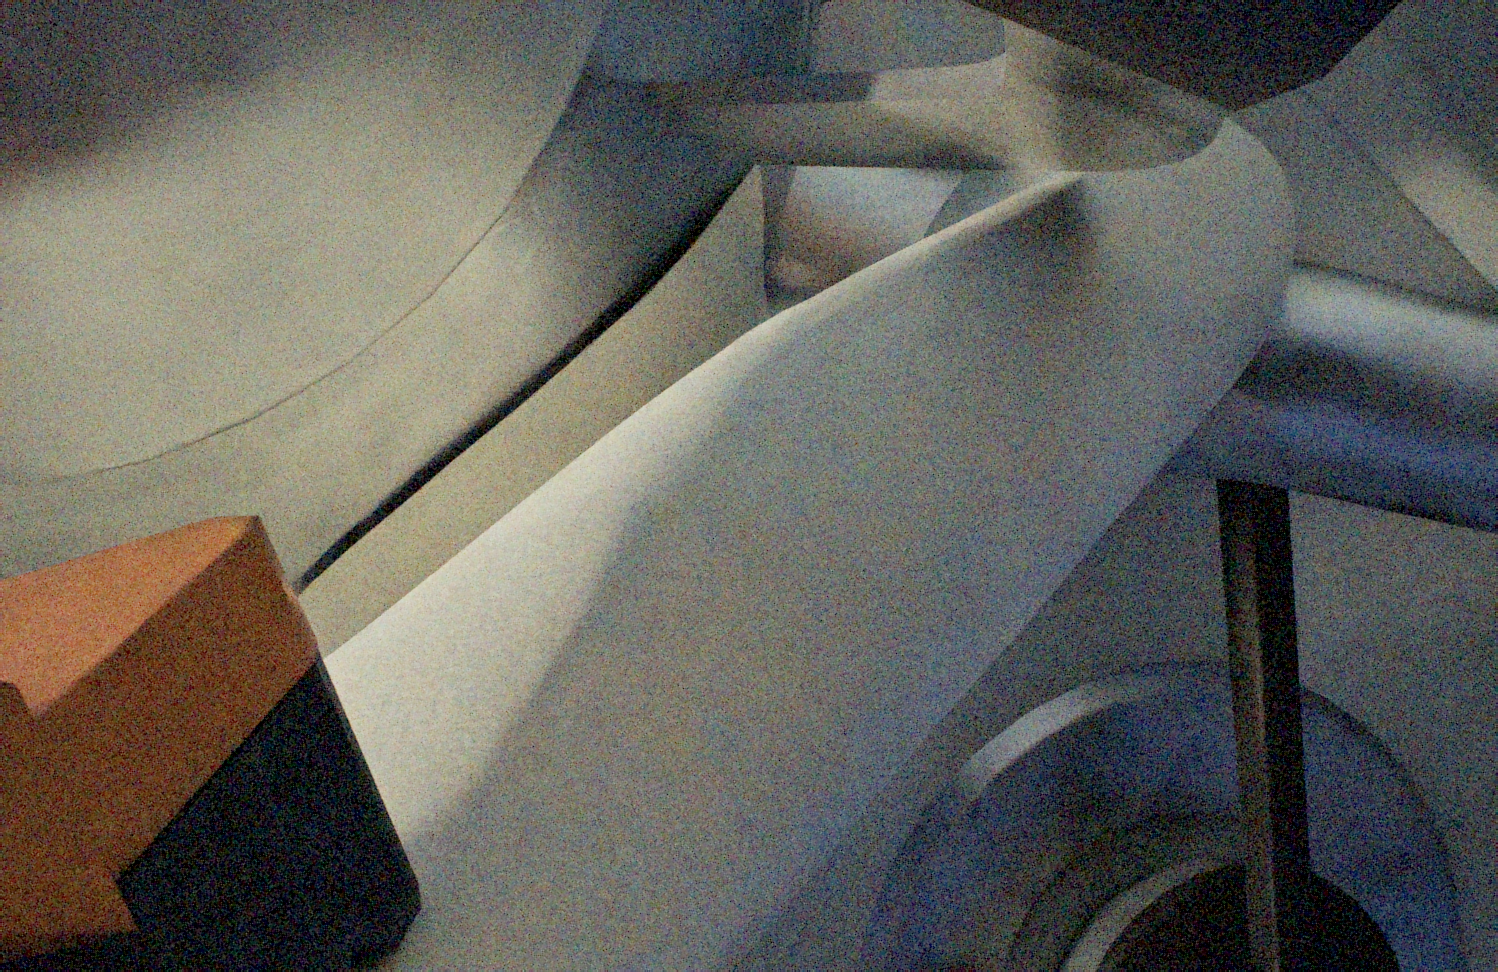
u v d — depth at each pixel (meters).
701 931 0.086
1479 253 0.413
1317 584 0.410
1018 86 0.139
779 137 0.184
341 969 0.067
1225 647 0.405
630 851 0.084
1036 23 0.089
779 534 0.107
